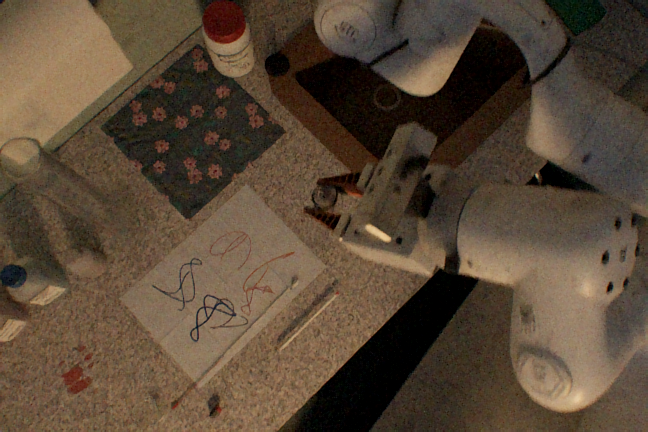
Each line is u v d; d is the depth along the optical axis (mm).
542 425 1118
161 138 1093
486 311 1161
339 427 1814
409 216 480
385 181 438
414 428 1120
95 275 1021
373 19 551
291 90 1104
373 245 506
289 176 1078
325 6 554
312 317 1015
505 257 410
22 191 1077
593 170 554
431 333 1651
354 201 1067
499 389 1132
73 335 1025
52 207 1070
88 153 1090
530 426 1118
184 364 1013
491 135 1089
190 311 1031
